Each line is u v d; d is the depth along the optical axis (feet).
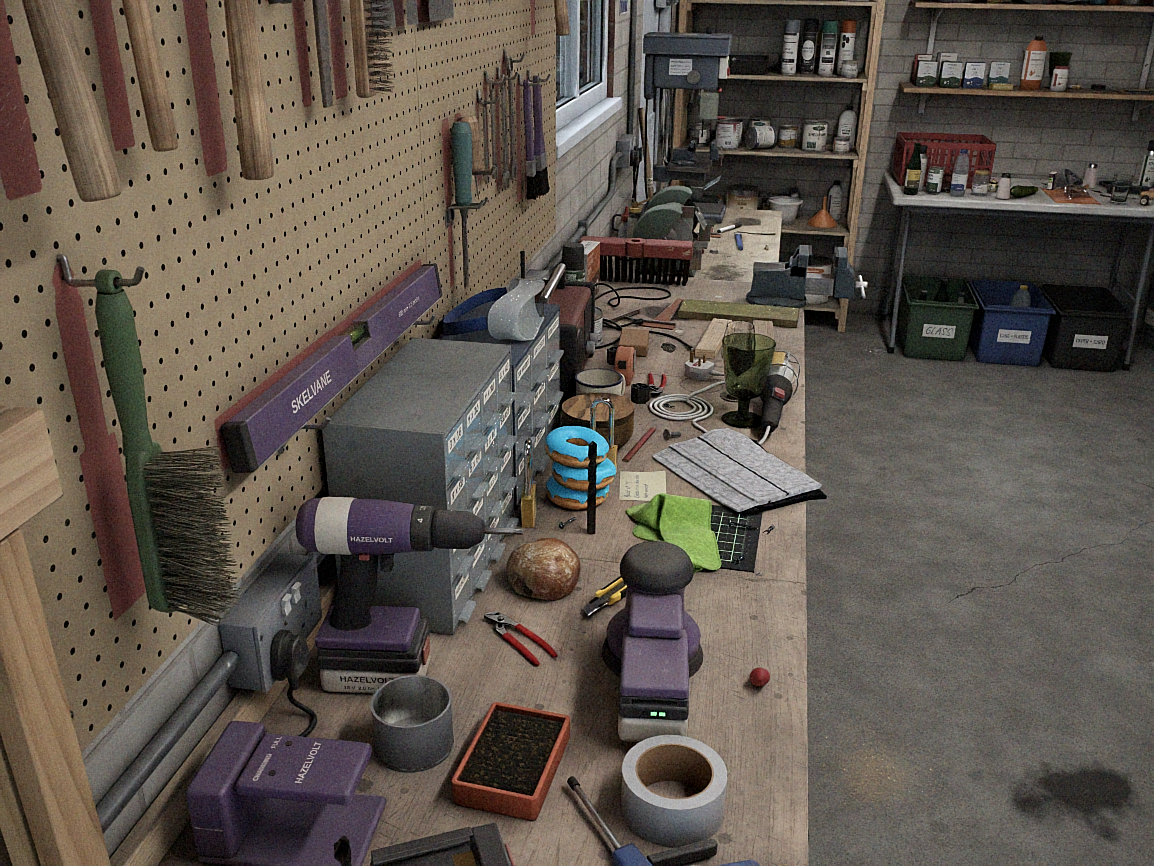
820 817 7.320
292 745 3.228
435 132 5.064
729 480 5.464
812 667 8.877
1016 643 9.217
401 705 3.759
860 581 10.117
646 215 9.273
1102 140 16.013
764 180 17.242
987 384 14.887
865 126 15.541
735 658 4.157
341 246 4.088
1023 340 15.414
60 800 2.178
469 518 3.686
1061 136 16.101
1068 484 12.047
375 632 3.862
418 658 3.862
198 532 2.659
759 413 6.411
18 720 2.045
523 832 3.318
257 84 2.981
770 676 4.054
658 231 9.312
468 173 5.251
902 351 16.116
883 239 17.265
